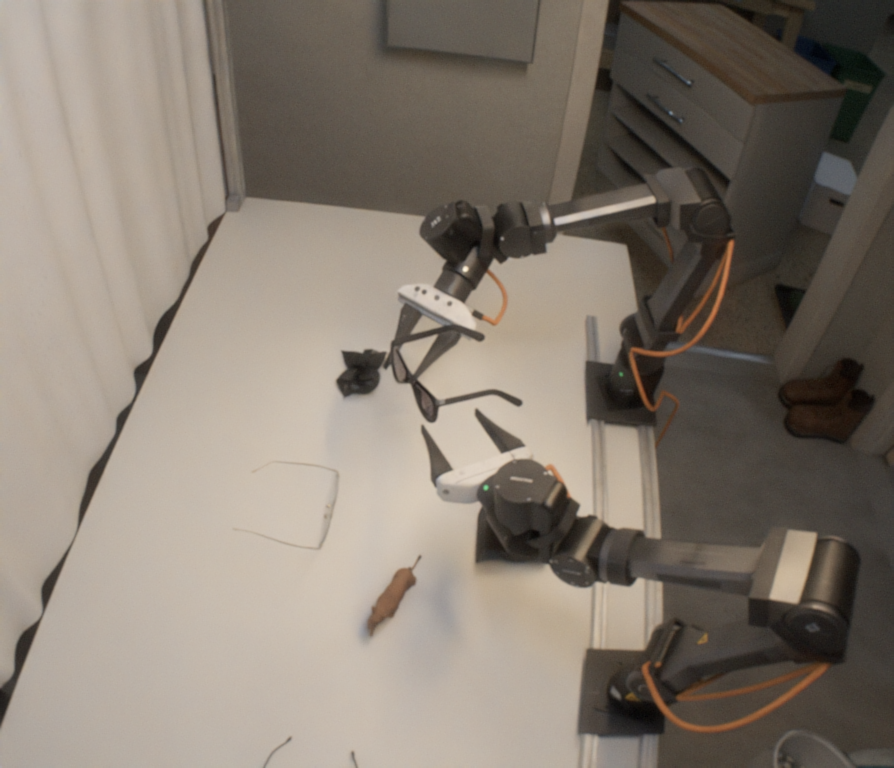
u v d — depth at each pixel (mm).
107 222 1063
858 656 1488
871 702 1409
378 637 909
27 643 1277
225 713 834
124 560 999
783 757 1319
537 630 899
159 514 1056
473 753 778
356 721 823
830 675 1462
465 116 1881
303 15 1781
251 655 895
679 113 2309
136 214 1183
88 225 987
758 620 499
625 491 1049
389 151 2020
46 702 832
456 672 865
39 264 876
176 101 1256
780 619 482
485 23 1578
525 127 1857
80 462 1074
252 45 1876
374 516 1046
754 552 530
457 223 910
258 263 1458
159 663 885
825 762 1232
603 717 769
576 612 912
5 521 855
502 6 1536
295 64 1891
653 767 710
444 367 1249
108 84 1004
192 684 863
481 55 1640
